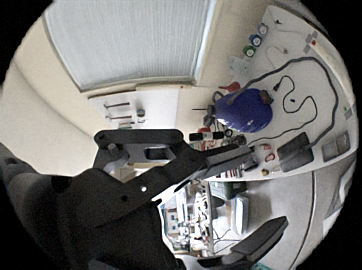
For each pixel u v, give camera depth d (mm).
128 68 707
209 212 1351
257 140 553
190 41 570
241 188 1478
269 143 460
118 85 809
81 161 1357
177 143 65
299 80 225
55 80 498
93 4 167
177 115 1387
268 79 407
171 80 853
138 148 64
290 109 310
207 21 431
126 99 960
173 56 679
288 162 308
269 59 354
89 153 1621
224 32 459
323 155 135
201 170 59
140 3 282
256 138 566
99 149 63
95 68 624
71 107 888
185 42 580
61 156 921
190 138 947
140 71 767
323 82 103
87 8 171
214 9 311
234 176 787
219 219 2355
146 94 942
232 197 1392
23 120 298
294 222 418
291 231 381
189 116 1437
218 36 493
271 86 400
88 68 598
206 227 1329
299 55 171
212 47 577
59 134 921
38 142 537
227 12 320
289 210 577
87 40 390
